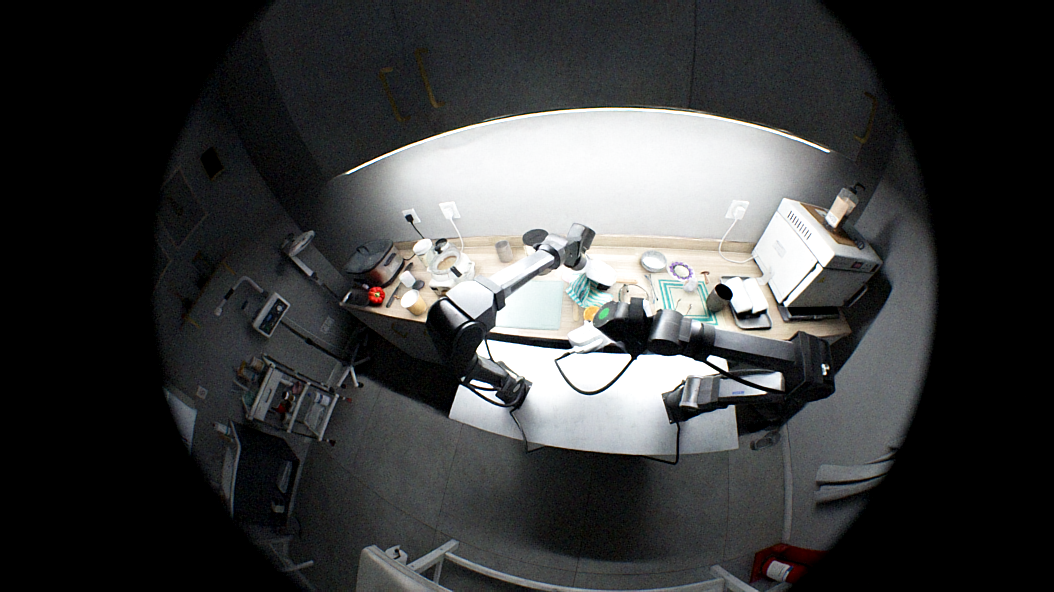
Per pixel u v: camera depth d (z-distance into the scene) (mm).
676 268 775
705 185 621
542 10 184
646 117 510
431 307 302
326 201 945
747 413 949
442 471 1032
